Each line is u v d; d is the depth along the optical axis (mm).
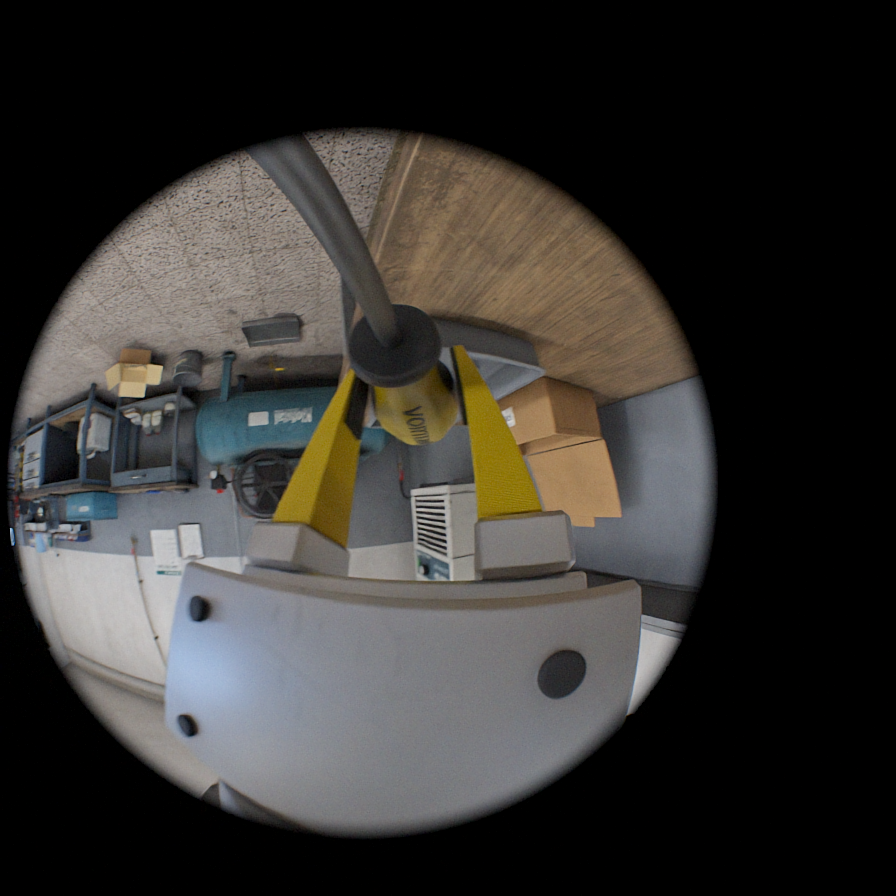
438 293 199
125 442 1756
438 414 89
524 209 78
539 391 384
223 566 1938
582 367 309
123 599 1681
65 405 1214
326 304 1209
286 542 62
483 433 60
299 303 1168
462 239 126
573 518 569
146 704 1408
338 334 1530
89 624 1497
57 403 1102
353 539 2146
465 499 942
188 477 1887
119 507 1762
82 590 1535
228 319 1166
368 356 60
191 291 846
